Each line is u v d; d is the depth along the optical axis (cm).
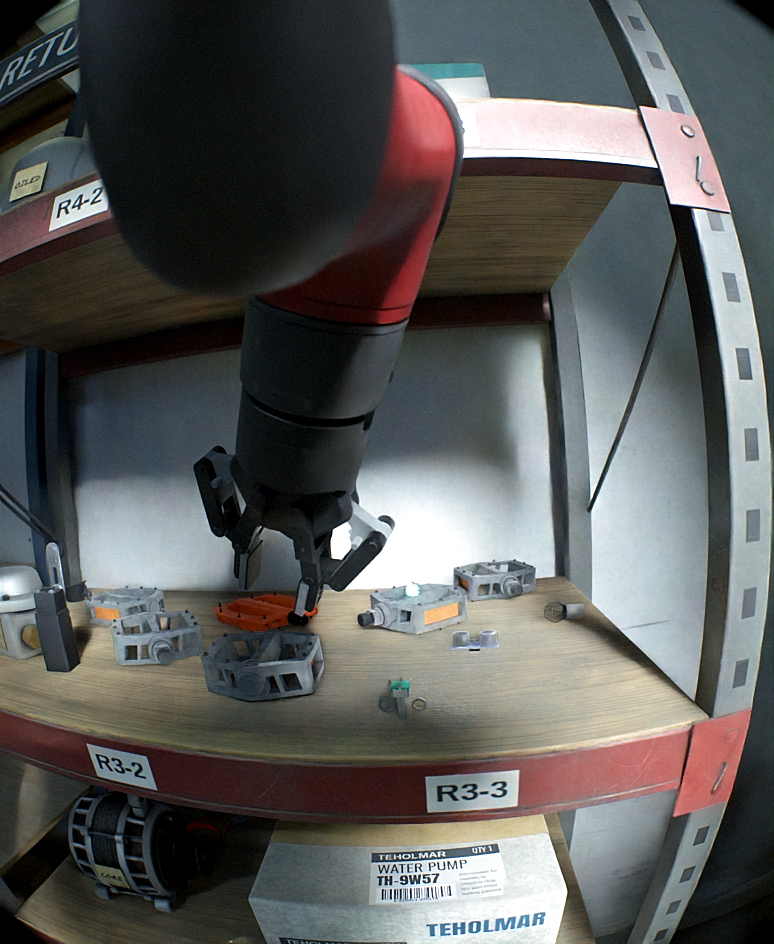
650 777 29.0
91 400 83.1
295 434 26.9
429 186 17.7
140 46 6.8
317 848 46.1
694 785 28.4
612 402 77.7
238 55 7.3
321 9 7.0
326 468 28.7
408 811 30.1
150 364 82.1
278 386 25.2
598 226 76.6
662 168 27.0
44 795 71.2
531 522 79.3
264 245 11.1
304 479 28.6
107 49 6.8
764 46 69.9
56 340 68.6
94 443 83.4
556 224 47.3
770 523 27.8
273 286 12.9
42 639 41.6
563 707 34.8
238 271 11.6
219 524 35.6
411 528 80.4
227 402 81.5
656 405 77.3
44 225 30.3
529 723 33.2
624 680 37.6
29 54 29.7
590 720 32.1
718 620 29.3
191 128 8.4
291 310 22.9
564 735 30.7
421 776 29.9
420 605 54.6
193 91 7.7
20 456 84.7
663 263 76.1
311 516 32.6
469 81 37.6
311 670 40.8
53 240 30.2
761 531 27.8
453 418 79.4
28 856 73.3
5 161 83.4
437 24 76.2
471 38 76.0
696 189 26.9
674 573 78.0
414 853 45.0
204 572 82.8
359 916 36.3
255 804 30.8
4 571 45.7
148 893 48.8
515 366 78.5
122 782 31.6
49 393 77.0
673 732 28.9
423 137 14.1
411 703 38.3
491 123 28.1
